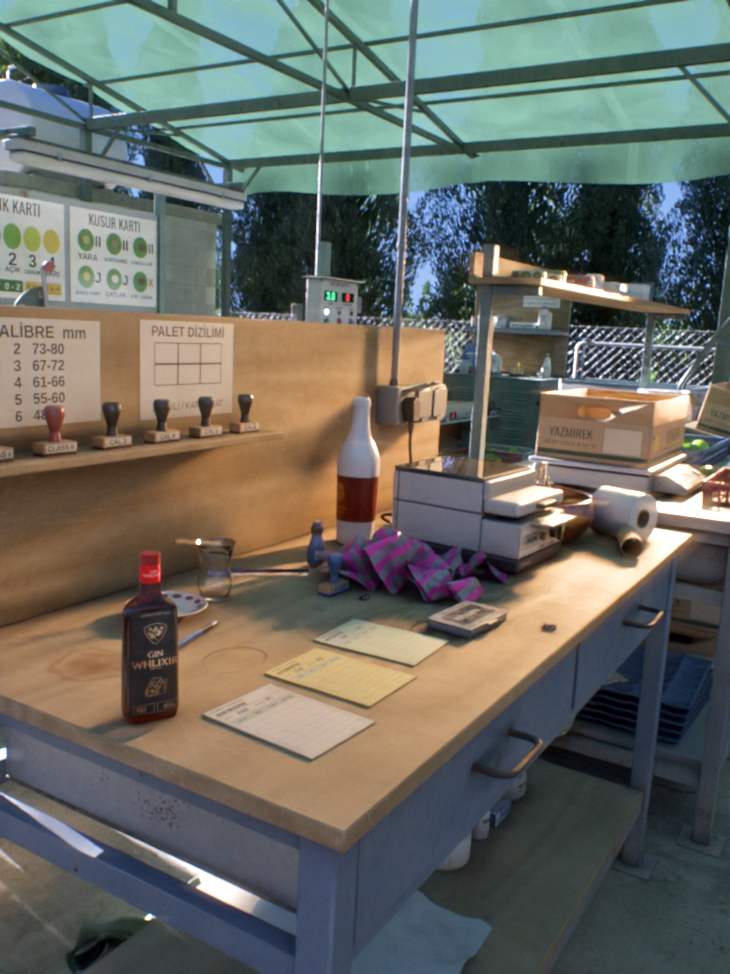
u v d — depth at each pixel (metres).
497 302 7.899
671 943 1.758
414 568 1.355
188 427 1.385
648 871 1.987
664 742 2.208
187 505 1.408
